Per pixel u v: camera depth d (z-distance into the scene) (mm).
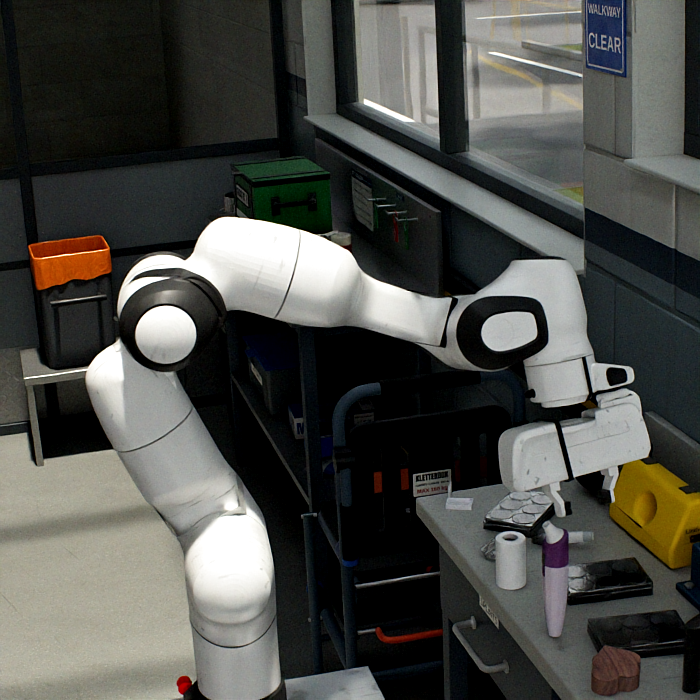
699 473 2204
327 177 3948
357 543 2725
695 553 1917
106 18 7828
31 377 4587
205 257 1562
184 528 1711
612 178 2426
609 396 1712
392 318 1717
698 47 2257
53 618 3666
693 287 2190
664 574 1996
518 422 2709
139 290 1527
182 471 1618
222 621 1618
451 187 3377
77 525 4224
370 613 3285
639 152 2339
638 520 2085
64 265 4540
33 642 3546
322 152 4318
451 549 2141
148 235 4927
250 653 1703
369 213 3865
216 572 1594
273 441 3903
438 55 3550
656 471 2085
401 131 3985
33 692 3312
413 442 2686
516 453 1649
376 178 3756
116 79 7949
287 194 3929
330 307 1587
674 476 2064
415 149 3848
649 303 2353
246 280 1560
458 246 3301
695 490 2008
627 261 2413
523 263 1658
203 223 4967
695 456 2211
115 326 4994
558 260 1656
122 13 7844
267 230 1575
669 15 2278
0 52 7726
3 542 4131
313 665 3239
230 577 1592
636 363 2433
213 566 1597
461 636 2094
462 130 3595
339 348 4635
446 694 2403
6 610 3719
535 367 1668
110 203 4856
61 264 4536
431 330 1730
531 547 2106
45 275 4529
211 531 1653
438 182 3443
